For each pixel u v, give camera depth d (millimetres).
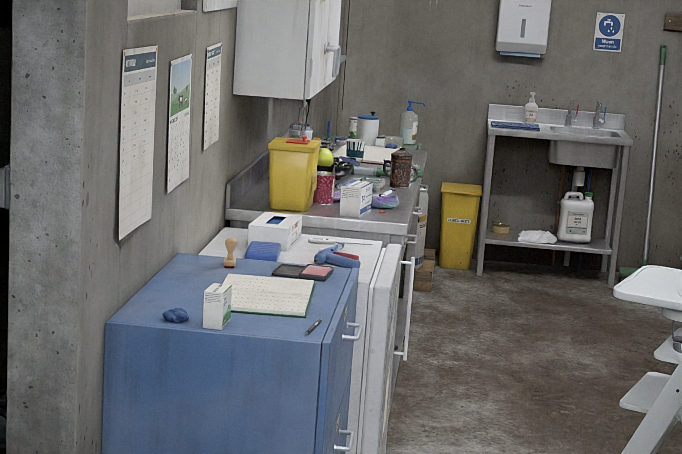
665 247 7458
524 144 7420
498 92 7374
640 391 4205
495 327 6158
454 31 7329
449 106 7420
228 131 4016
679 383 3962
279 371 2726
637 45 7239
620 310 6643
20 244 2527
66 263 2525
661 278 4229
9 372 2586
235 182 4137
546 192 7465
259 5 3956
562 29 7264
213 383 2747
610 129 7316
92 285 2626
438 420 4835
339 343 2953
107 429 2795
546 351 5824
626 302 6818
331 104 7118
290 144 4066
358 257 3656
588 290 7022
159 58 3026
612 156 6992
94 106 2526
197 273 3218
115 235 2771
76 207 2499
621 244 7481
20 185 2502
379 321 3465
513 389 5258
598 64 7283
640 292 4017
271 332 2758
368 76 7433
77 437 2616
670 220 7423
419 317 6239
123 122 2734
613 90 7304
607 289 7075
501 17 7156
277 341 2712
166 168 3202
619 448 4679
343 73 7445
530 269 7424
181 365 2746
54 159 2484
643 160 7368
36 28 2434
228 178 4091
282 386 2732
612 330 6252
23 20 2433
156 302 2928
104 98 2591
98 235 2637
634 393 4180
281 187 4079
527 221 7511
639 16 7205
